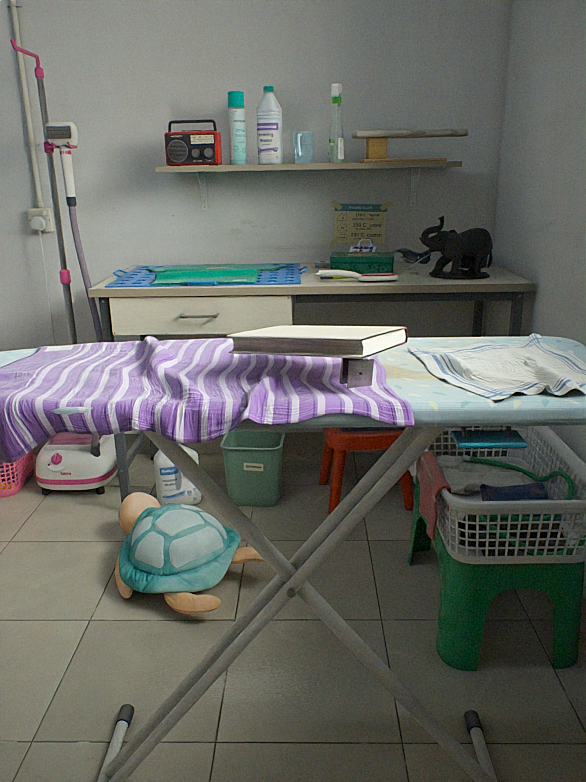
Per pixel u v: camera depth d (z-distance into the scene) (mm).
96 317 2353
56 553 2102
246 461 2305
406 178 2457
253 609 1161
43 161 2464
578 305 1730
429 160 2228
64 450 2476
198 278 2155
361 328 943
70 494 2488
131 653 1659
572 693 1508
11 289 2623
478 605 1532
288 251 2552
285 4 2281
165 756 1364
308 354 869
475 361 994
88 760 1358
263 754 1365
